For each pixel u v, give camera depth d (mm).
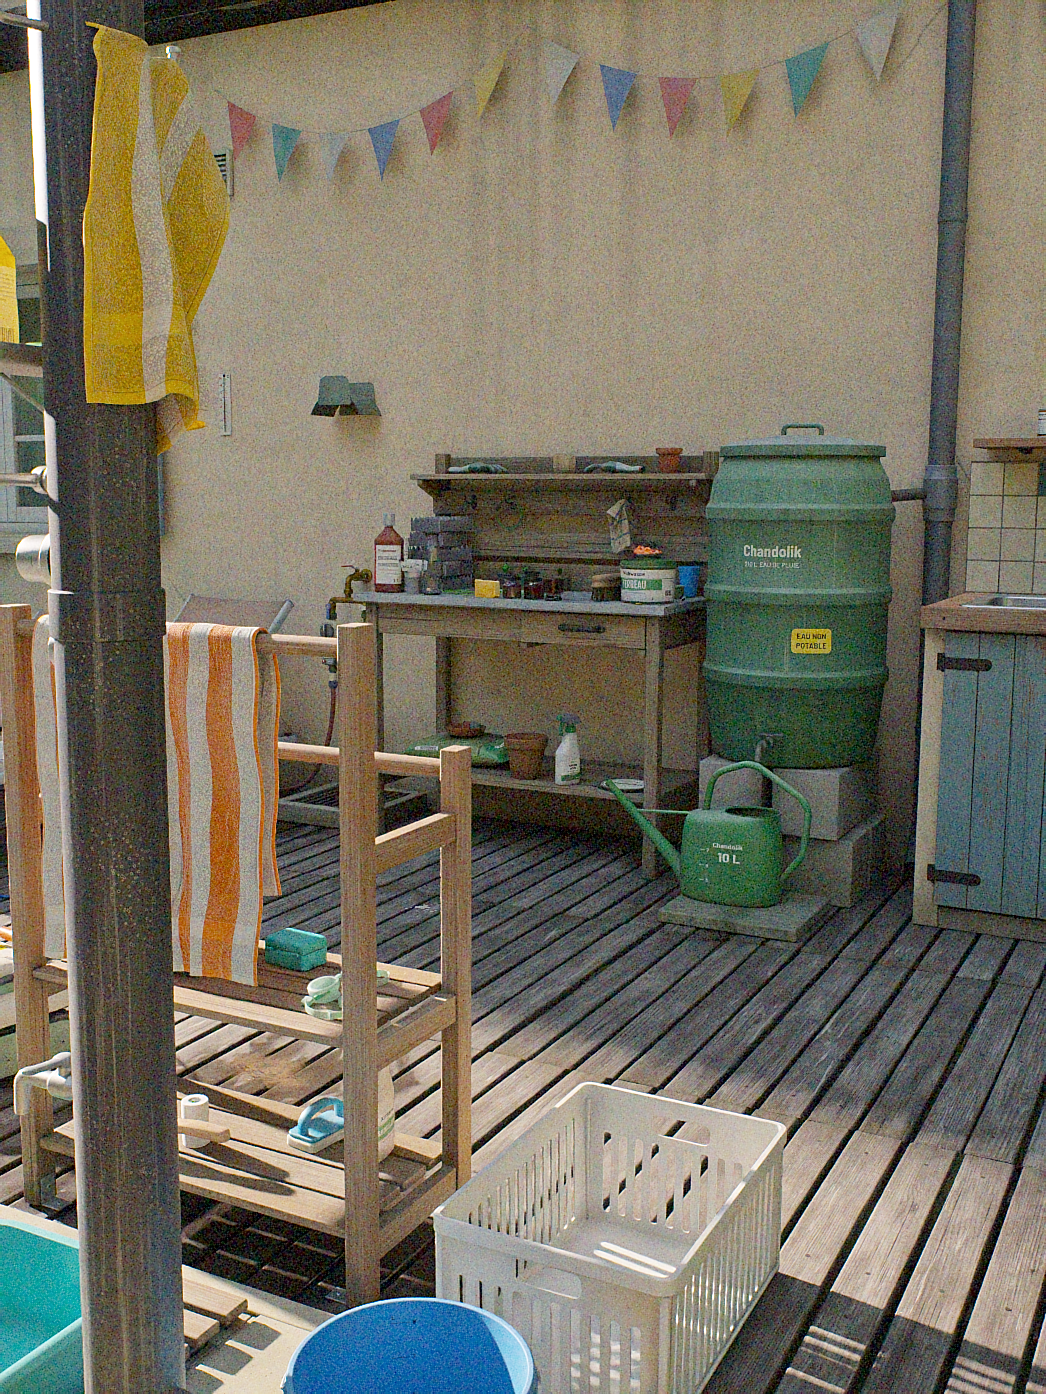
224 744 2081
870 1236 2303
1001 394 4245
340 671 1957
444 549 4901
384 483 5302
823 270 4447
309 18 5209
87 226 1346
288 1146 2346
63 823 1493
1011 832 3784
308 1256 2238
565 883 4365
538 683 5100
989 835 3812
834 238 4419
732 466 4128
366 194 5187
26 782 2294
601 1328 1794
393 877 4424
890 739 4528
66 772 1476
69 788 1475
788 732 4082
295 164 5315
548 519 5001
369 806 1995
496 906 4120
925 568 4315
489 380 5044
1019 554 4249
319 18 5189
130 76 1387
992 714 3770
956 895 3873
